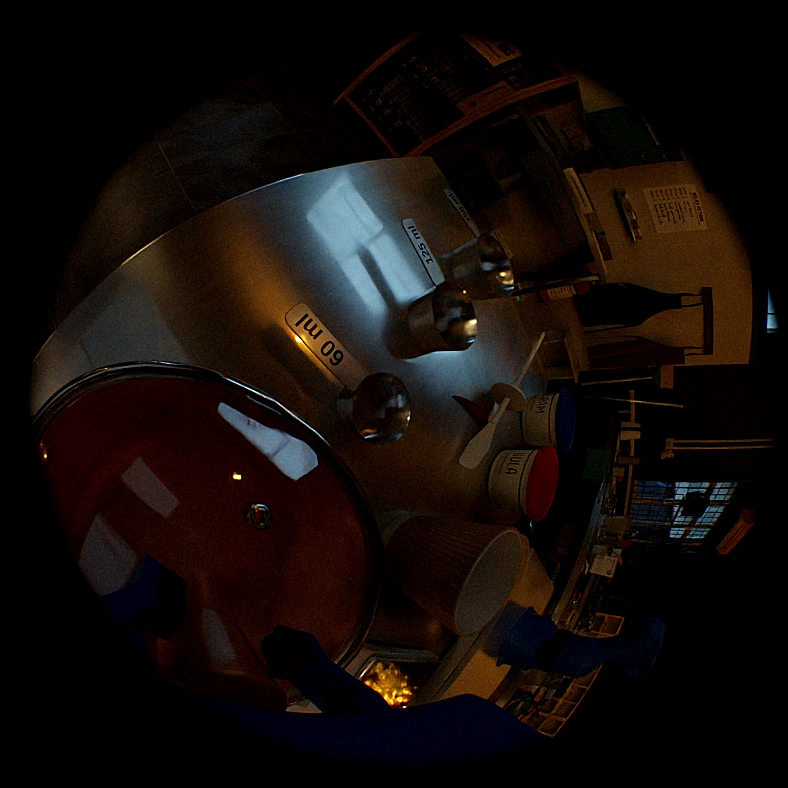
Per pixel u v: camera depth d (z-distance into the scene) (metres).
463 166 1.359
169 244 0.124
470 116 0.809
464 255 0.309
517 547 0.218
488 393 0.377
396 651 0.233
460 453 0.333
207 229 0.143
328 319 0.219
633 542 3.136
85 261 0.365
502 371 0.406
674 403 1.537
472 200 1.409
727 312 0.822
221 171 0.680
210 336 0.156
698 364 1.208
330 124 0.992
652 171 0.669
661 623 0.251
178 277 0.134
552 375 2.004
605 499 1.372
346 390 0.217
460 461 0.320
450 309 0.309
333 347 0.189
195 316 0.147
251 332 0.176
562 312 1.771
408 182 0.284
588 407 2.185
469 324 0.300
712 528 1.817
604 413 1.871
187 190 0.604
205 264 0.147
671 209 0.749
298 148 0.898
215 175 0.668
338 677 0.055
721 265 0.692
